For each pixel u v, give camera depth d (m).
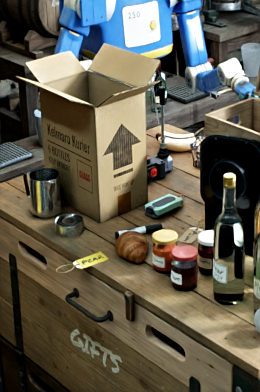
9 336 2.908
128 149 2.624
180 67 5.864
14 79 4.602
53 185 2.644
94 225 2.620
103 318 2.386
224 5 5.383
